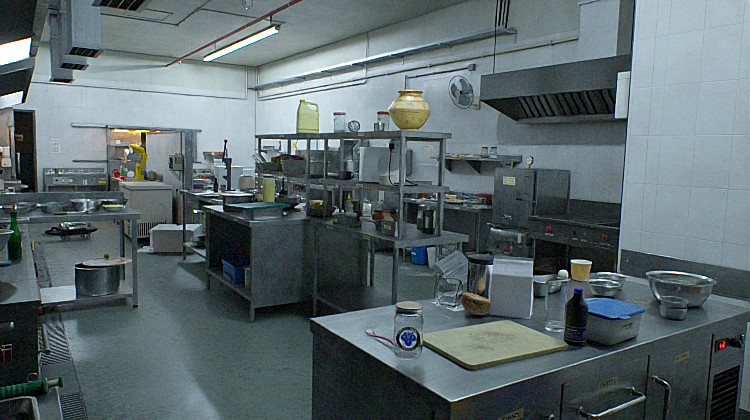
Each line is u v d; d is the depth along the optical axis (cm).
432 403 123.4
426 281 618.4
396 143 374.4
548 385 136.7
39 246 762.6
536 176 551.2
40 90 1080.0
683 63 318.6
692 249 317.5
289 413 299.0
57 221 446.2
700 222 313.3
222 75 1276.2
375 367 142.9
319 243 479.3
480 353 143.8
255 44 1039.5
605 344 156.9
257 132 1324.3
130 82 1168.8
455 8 723.3
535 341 154.4
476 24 691.6
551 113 572.8
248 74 1310.5
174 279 594.2
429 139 399.4
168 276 607.2
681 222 322.3
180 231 742.1
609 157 542.4
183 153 806.6
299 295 473.3
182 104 1232.6
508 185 578.1
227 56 1184.0
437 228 395.0
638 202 344.2
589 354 149.2
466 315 182.3
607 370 153.5
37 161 1088.7
